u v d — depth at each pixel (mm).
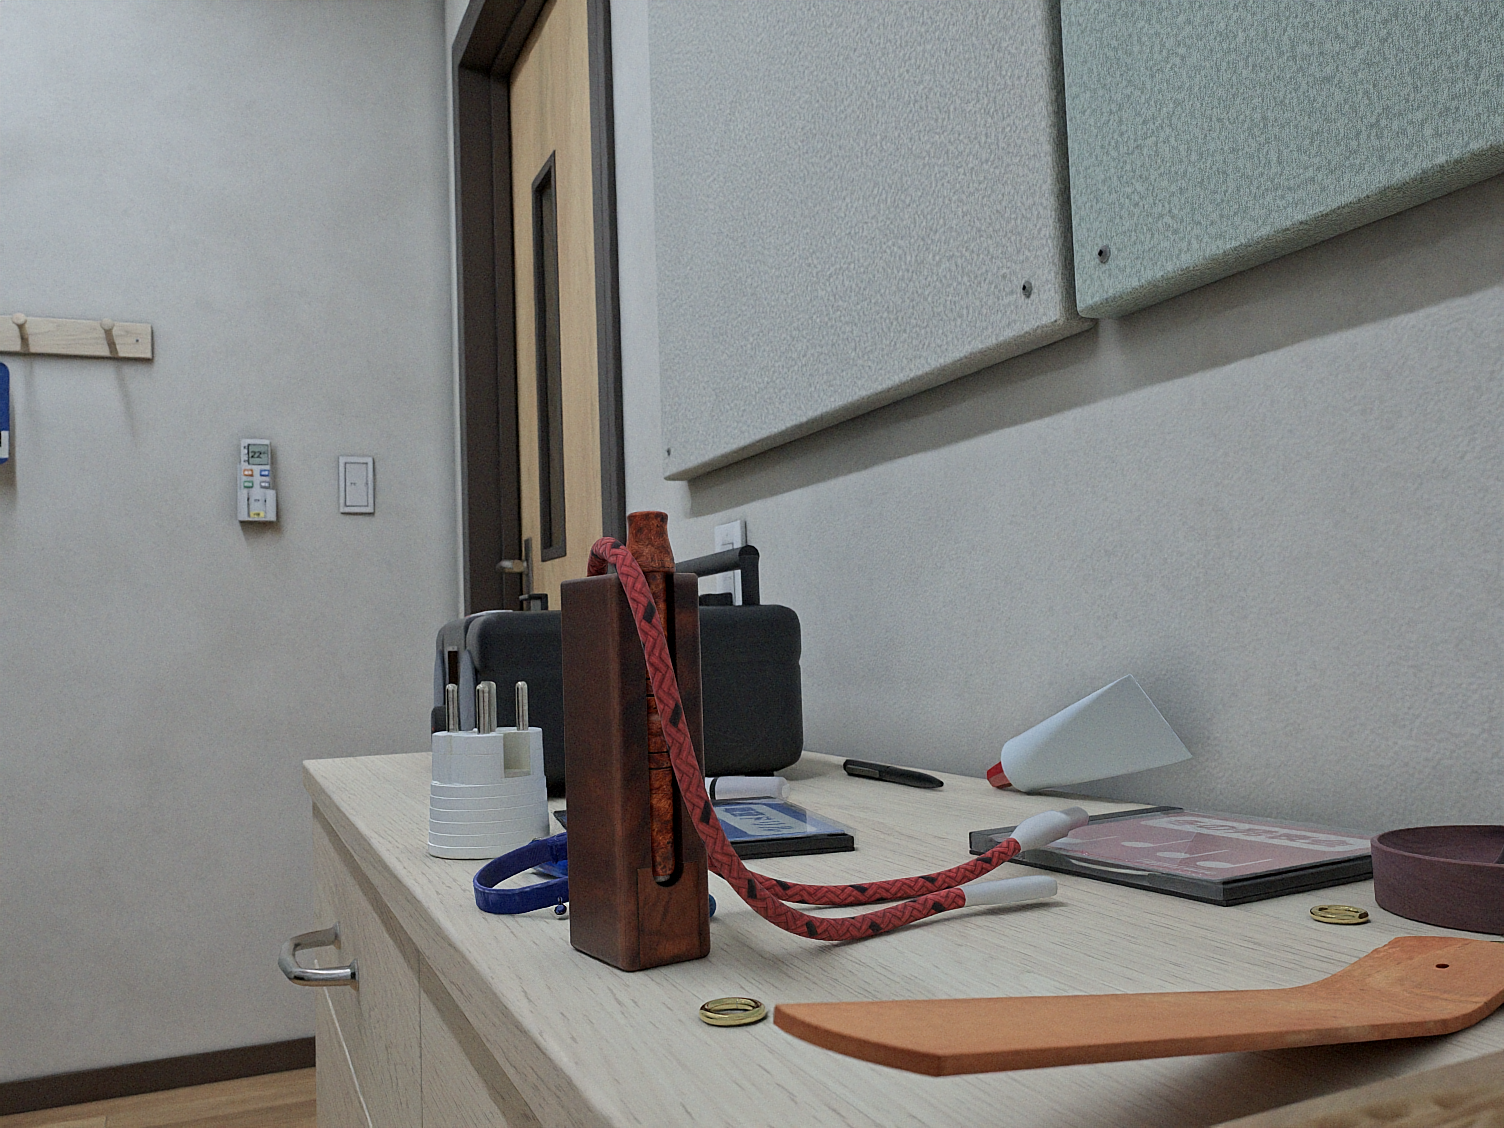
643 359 1553
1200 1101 265
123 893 2459
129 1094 2431
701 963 393
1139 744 686
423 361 2758
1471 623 534
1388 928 406
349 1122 884
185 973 2491
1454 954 346
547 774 823
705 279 1274
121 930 2453
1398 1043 296
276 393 2635
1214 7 626
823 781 873
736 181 1196
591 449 2114
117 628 2488
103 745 2464
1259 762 643
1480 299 529
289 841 2582
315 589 2637
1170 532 701
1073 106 729
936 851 578
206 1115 2313
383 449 2711
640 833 389
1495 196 522
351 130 2734
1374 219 568
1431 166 517
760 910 387
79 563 2471
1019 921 434
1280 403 628
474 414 2586
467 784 605
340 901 933
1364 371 582
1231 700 660
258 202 2649
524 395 2562
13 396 2447
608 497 1655
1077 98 726
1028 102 769
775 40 1111
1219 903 446
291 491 2633
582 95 2144
